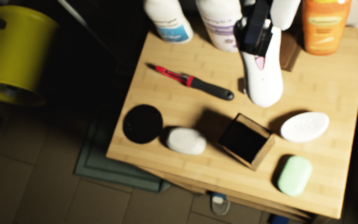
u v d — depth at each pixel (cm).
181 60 86.5
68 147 184.4
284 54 75.8
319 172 68.5
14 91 182.8
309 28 66.9
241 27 39.1
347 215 135.4
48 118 194.8
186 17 90.3
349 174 139.9
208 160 75.9
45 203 177.4
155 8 75.4
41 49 176.1
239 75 80.4
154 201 160.4
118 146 83.8
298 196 68.2
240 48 39.9
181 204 156.1
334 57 75.1
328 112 71.7
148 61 89.4
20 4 231.8
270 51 40.7
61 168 181.4
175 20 78.9
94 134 181.5
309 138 69.0
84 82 195.6
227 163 74.4
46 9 224.1
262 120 75.3
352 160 141.4
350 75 72.9
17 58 167.5
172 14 76.7
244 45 39.2
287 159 69.5
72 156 181.8
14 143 196.1
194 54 85.9
